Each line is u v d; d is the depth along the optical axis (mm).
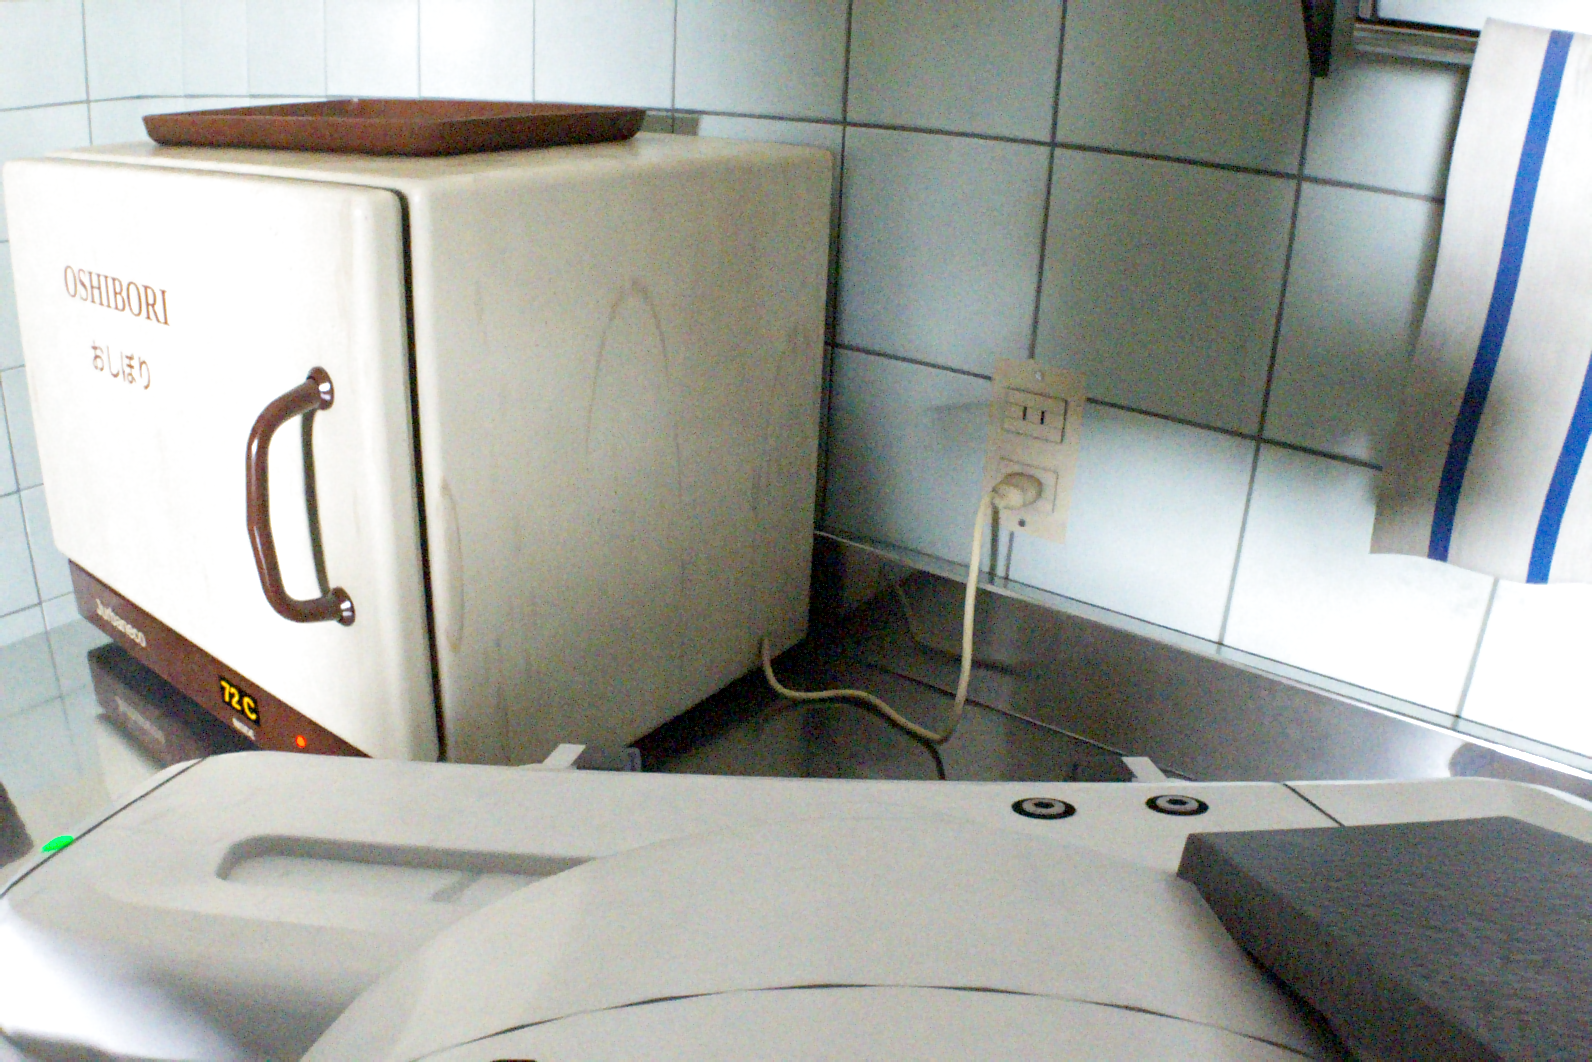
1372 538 530
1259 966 54
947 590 819
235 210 540
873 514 868
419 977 59
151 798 143
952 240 769
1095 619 759
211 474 624
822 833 63
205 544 652
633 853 66
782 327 751
